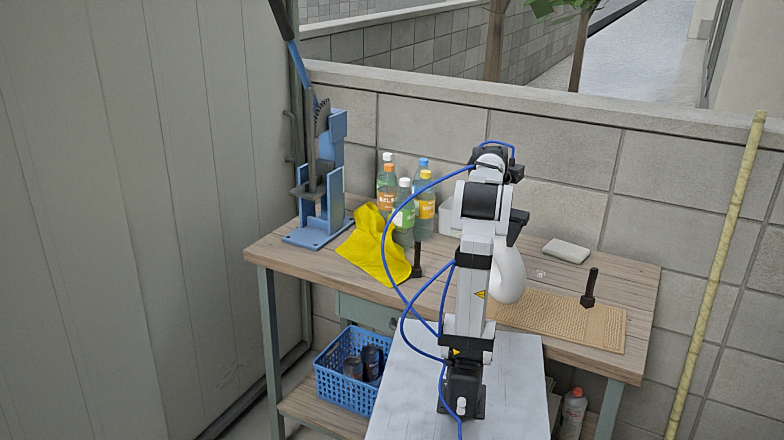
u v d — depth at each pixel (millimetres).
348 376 1909
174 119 1560
